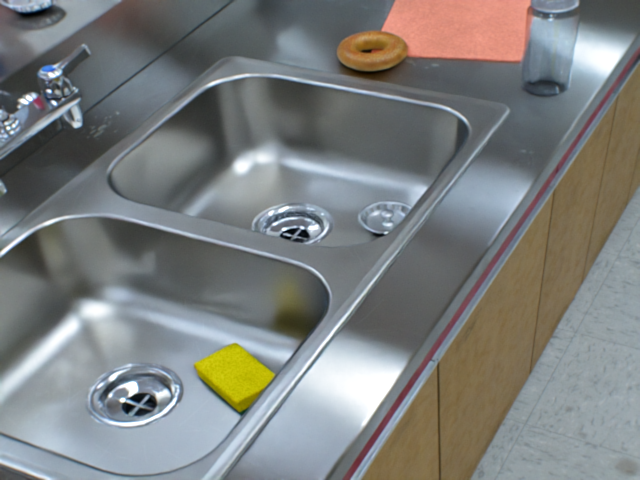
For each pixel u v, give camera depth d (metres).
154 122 1.433
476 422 1.639
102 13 1.424
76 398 1.268
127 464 1.181
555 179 1.520
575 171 1.604
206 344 1.321
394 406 1.146
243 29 1.627
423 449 1.362
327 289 1.141
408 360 1.050
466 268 1.151
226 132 1.575
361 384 1.029
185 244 1.249
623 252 2.352
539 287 1.702
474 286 1.279
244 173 1.602
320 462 0.958
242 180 1.591
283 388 1.028
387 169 1.549
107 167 1.356
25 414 1.252
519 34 1.543
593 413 1.998
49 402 1.266
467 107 1.403
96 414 1.245
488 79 1.457
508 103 1.406
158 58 1.575
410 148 1.500
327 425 0.991
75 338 1.345
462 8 1.620
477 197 1.249
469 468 1.738
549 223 1.571
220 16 1.667
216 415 1.229
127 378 1.303
